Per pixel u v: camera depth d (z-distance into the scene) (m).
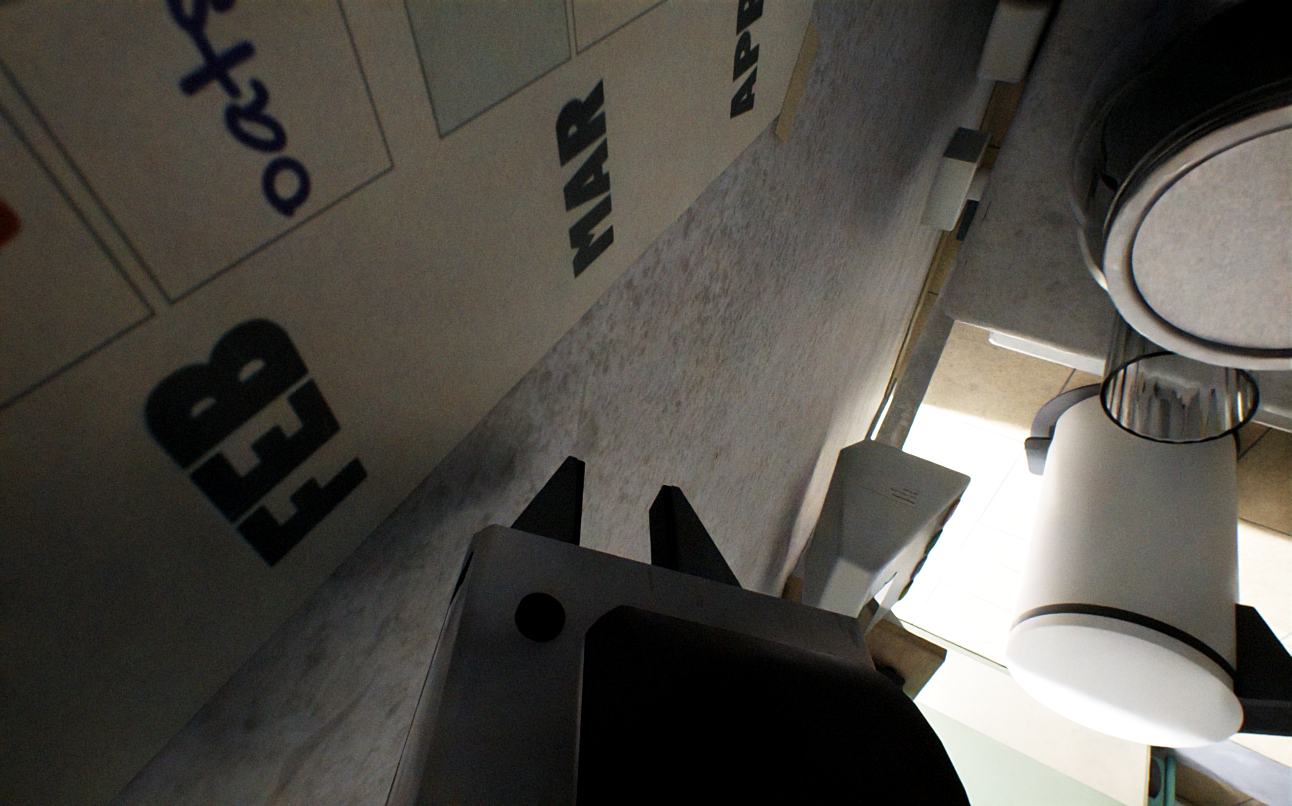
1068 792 1.852
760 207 0.230
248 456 0.083
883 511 0.637
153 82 0.060
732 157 0.187
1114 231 0.267
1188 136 0.242
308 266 0.080
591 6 0.109
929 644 0.899
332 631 0.111
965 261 0.469
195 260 0.068
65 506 0.066
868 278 0.551
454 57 0.088
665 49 0.135
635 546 0.246
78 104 0.055
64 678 0.072
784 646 0.071
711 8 0.145
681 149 0.157
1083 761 1.903
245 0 0.064
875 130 0.355
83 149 0.057
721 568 0.132
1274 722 0.932
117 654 0.077
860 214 0.408
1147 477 1.144
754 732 0.054
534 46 0.101
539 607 0.079
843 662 0.071
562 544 0.091
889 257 0.630
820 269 0.362
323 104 0.074
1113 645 0.976
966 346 1.453
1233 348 0.273
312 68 0.072
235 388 0.078
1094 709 1.087
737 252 0.226
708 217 0.191
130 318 0.065
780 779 0.052
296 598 0.099
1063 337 0.464
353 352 0.091
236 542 0.086
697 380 0.239
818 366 0.485
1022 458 1.565
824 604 0.670
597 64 0.116
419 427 0.110
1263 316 0.261
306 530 0.096
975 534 1.807
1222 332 0.272
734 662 0.061
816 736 0.056
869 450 0.689
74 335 0.061
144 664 0.080
